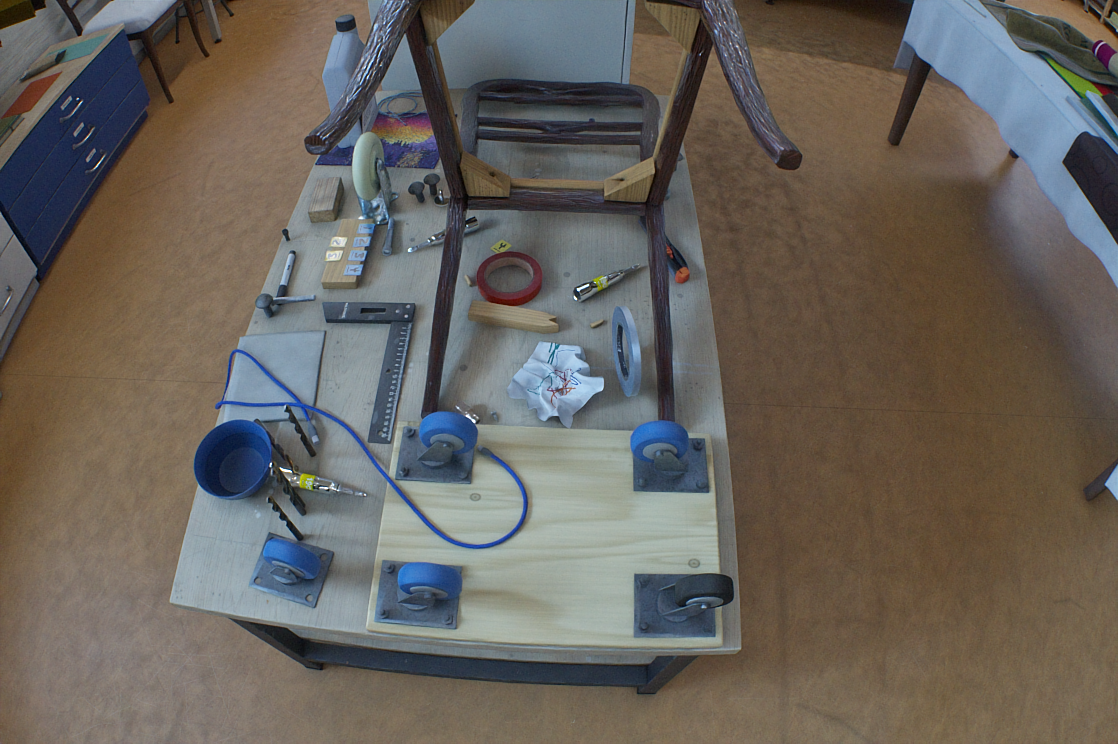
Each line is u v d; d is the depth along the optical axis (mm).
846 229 1966
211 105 2472
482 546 833
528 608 794
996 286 1845
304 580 832
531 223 1182
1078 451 1495
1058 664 1172
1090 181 1208
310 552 774
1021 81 1390
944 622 1277
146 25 2179
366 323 1064
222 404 986
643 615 782
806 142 2224
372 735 1207
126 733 1169
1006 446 1519
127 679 1240
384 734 1209
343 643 1172
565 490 879
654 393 983
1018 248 1956
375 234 1177
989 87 1542
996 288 1840
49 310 1863
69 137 1918
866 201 2048
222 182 2154
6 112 1774
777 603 1339
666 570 815
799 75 2512
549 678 1151
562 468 896
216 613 816
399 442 922
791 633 1300
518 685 1267
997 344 1712
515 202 1083
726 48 654
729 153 2167
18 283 1765
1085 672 1145
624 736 1202
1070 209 1333
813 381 1648
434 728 1218
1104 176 1150
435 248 1152
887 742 1143
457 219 1061
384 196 1160
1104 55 1352
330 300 1094
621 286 1097
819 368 1670
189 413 1628
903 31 2921
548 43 1392
